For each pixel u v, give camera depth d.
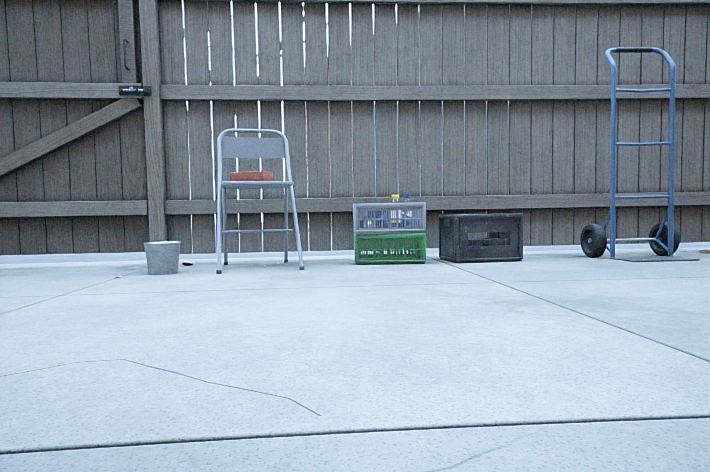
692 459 0.553
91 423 0.674
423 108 3.126
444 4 3.098
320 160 3.093
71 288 1.988
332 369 0.882
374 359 0.938
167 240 3.042
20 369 0.926
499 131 3.171
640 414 0.672
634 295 1.595
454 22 3.115
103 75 2.950
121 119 2.969
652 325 1.182
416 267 2.517
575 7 3.170
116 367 0.922
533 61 3.166
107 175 2.979
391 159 3.126
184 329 1.220
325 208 3.071
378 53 3.088
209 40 3.008
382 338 1.094
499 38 3.142
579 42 3.182
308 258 3.154
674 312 1.327
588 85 3.162
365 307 1.461
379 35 3.084
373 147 3.114
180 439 0.622
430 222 3.165
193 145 3.029
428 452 0.572
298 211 3.060
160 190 2.969
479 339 1.073
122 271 2.586
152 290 1.887
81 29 2.929
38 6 2.906
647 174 3.259
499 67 3.151
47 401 0.760
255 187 2.675
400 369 0.875
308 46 3.054
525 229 3.215
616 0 3.149
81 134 2.921
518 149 3.186
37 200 2.956
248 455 0.573
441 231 2.920
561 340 1.055
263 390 0.783
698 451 0.571
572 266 2.445
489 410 0.690
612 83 2.740
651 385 0.782
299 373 0.863
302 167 3.086
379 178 3.126
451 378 0.824
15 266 2.985
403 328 1.186
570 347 1.001
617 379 0.810
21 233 2.958
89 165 2.968
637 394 0.744
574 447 0.581
